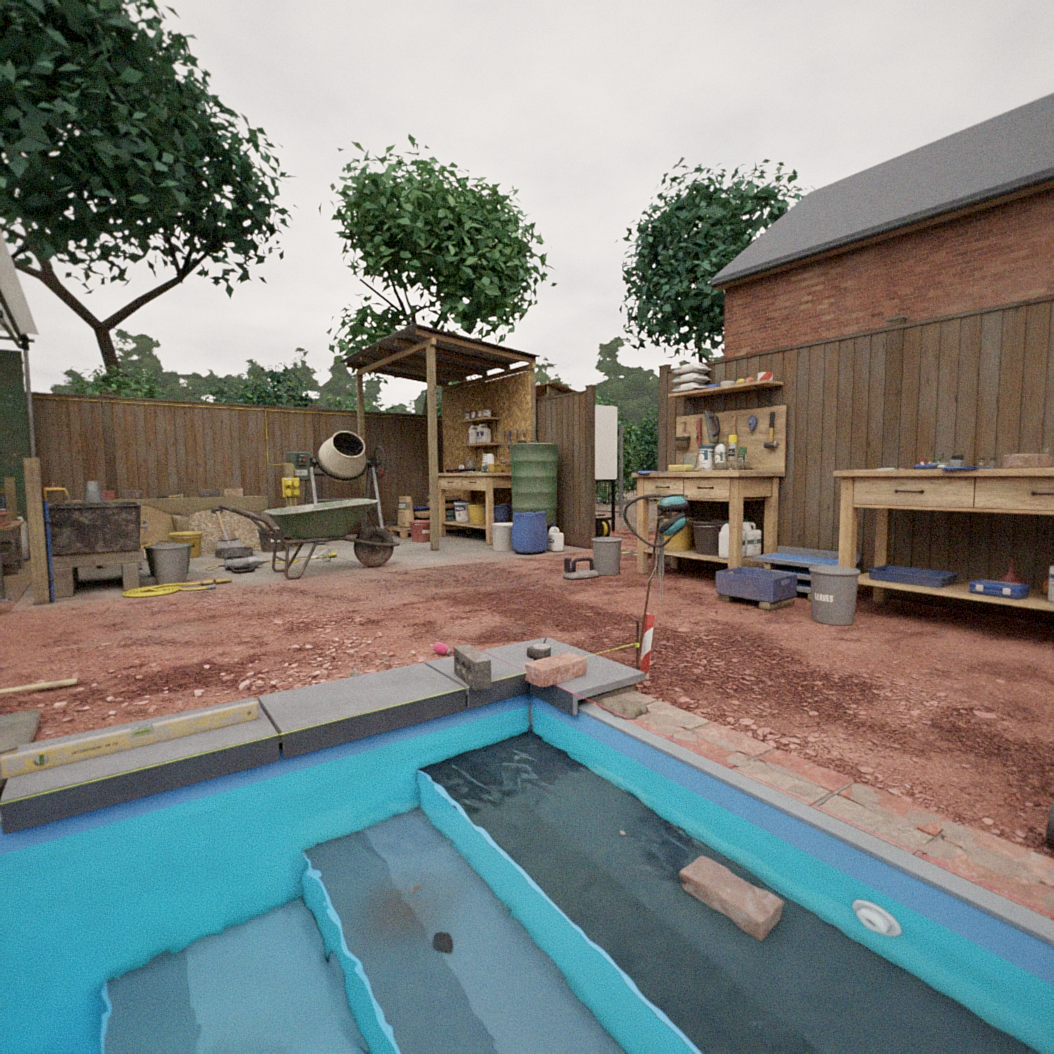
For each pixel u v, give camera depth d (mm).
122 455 7015
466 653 2106
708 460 4800
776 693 2278
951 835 1291
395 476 9014
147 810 1540
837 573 3233
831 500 4246
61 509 4188
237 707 1760
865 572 4084
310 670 2587
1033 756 1753
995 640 2976
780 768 1588
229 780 1651
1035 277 8878
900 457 3866
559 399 7071
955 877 1157
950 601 3673
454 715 2059
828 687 2343
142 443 7123
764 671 2535
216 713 1725
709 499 4431
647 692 2290
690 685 2369
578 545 6922
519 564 5633
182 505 7167
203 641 3053
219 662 2708
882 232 10247
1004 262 9170
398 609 3754
